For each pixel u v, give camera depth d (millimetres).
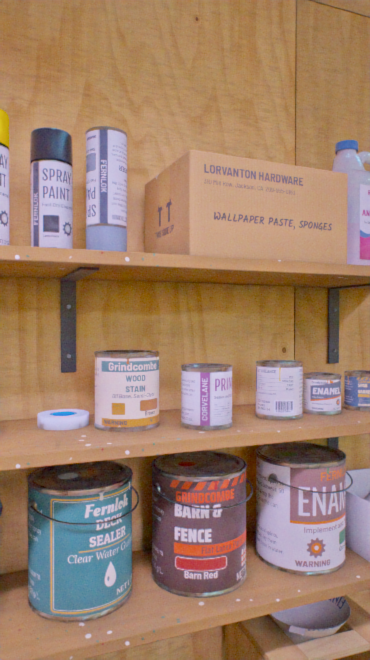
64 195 771
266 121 1057
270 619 949
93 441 715
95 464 879
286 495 876
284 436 790
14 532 882
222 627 1036
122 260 689
